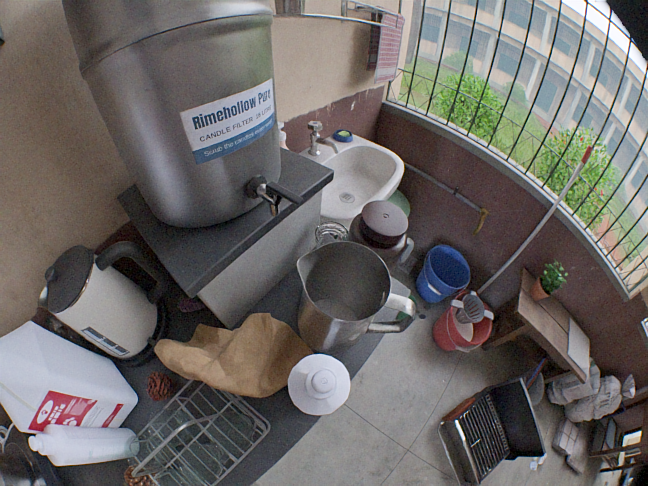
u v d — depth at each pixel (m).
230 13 0.115
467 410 0.807
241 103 0.192
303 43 0.451
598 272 0.438
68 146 0.244
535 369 0.747
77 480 0.222
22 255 0.249
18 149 0.168
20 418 0.120
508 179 0.717
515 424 0.621
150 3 0.079
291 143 0.690
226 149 0.220
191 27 0.109
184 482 0.270
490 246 0.994
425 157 1.003
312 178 0.350
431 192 1.110
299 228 0.413
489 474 0.625
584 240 0.478
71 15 0.060
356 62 0.639
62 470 0.224
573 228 0.518
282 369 0.354
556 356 0.615
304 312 0.315
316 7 0.379
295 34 0.415
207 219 0.284
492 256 1.014
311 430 0.944
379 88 0.861
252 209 0.318
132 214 0.333
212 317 0.445
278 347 0.397
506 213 0.817
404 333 1.177
